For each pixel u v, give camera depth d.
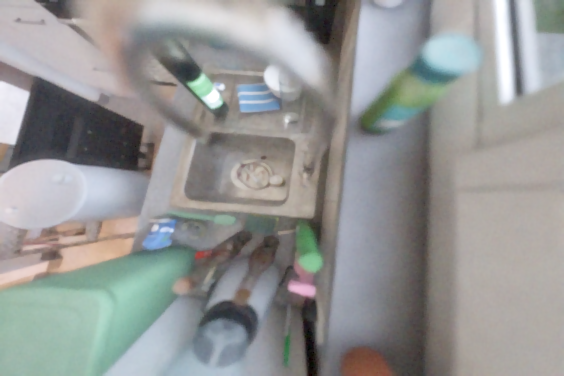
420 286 0.186
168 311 0.324
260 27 0.053
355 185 0.204
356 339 0.177
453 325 0.153
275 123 0.426
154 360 0.232
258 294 0.250
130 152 1.202
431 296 0.180
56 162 0.584
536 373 0.093
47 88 0.808
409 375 0.172
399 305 0.183
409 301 0.184
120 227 1.254
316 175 0.397
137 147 1.256
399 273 0.188
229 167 0.576
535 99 0.122
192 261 0.350
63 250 1.225
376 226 0.196
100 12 0.052
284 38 0.057
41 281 0.196
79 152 0.918
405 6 0.247
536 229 0.101
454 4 0.205
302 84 0.076
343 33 0.459
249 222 0.350
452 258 0.163
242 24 0.052
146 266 0.254
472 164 0.144
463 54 0.113
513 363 0.103
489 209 0.127
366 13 0.245
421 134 0.215
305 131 0.419
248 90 0.431
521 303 0.103
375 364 0.156
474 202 0.138
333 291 0.185
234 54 0.453
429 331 0.176
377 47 0.236
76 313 0.172
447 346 0.156
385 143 0.213
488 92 0.154
